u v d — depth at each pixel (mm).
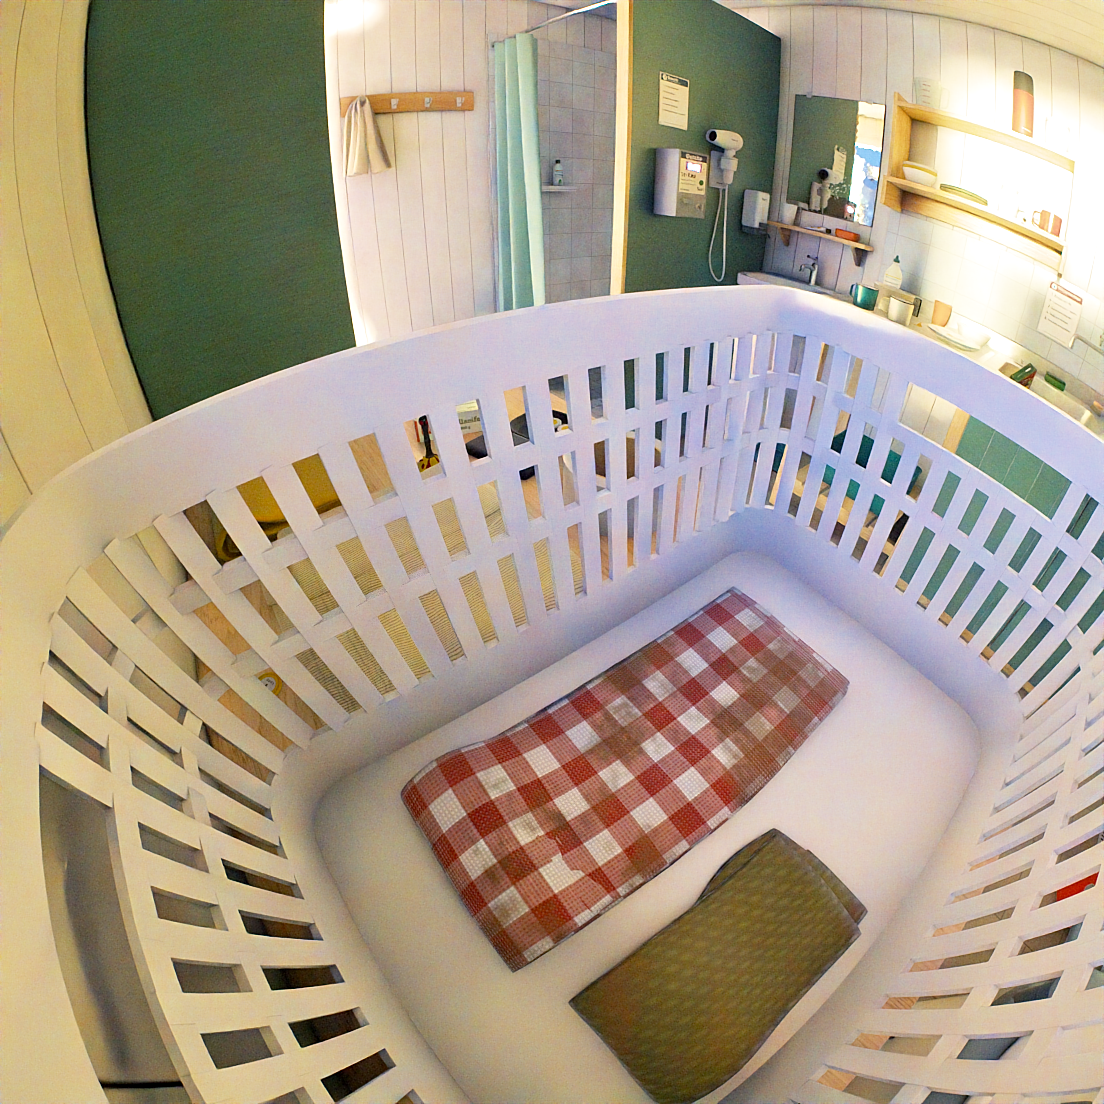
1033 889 94
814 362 304
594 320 215
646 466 282
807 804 235
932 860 189
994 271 1105
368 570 376
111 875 100
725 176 1478
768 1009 142
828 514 335
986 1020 58
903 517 1902
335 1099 109
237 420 146
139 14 125
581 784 246
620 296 222
